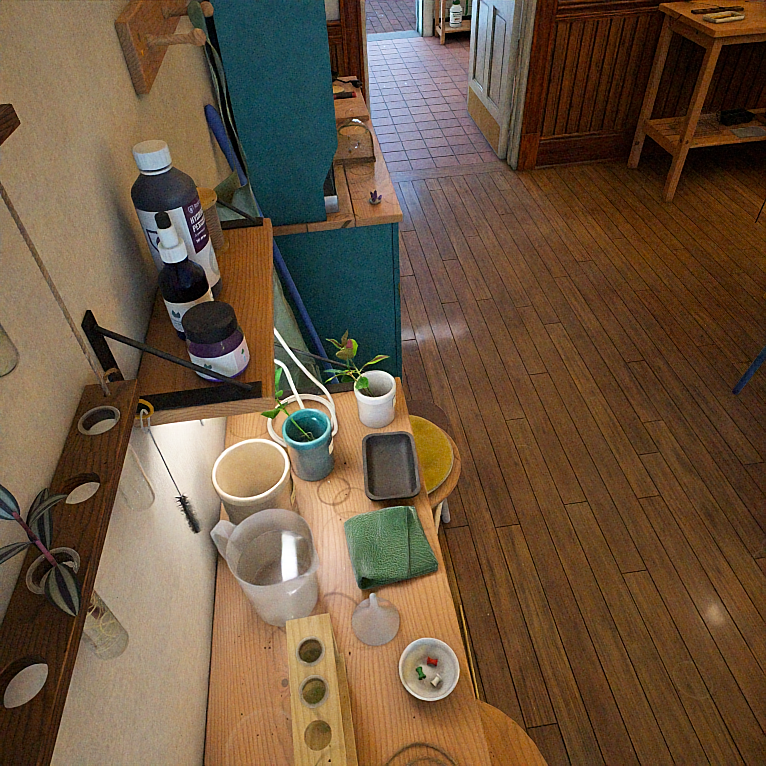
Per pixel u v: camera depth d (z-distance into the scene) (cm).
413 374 247.5
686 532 189.2
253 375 59.9
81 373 48.1
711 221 322.4
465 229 328.8
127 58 71.4
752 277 284.4
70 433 44.3
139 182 59.8
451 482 153.0
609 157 378.8
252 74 134.6
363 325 189.1
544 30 322.3
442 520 196.6
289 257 168.5
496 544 189.4
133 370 60.4
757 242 305.7
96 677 44.0
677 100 361.0
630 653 163.5
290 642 63.3
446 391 239.5
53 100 49.5
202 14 87.1
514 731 98.3
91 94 58.5
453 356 254.3
